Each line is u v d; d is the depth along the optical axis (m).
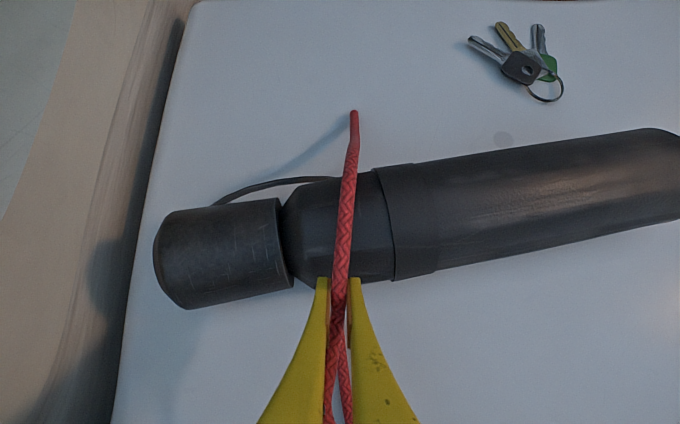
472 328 0.174
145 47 0.226
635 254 0.184
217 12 0.242
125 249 0.211
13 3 0.163
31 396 0.144
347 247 0.118
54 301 0.151
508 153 0.153
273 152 0.206
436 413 0.162
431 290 0.180
